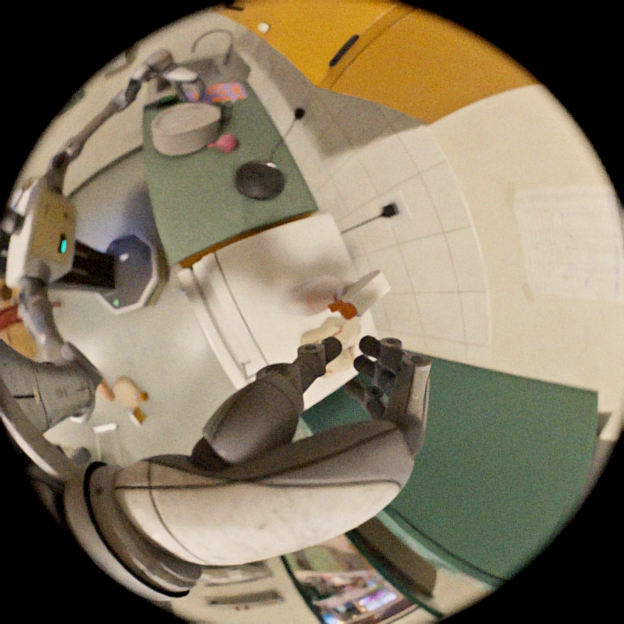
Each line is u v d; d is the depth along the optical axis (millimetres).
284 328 465
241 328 425
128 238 844
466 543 80
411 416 60
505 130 105
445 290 433
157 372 1199
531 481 90
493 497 125
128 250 857
